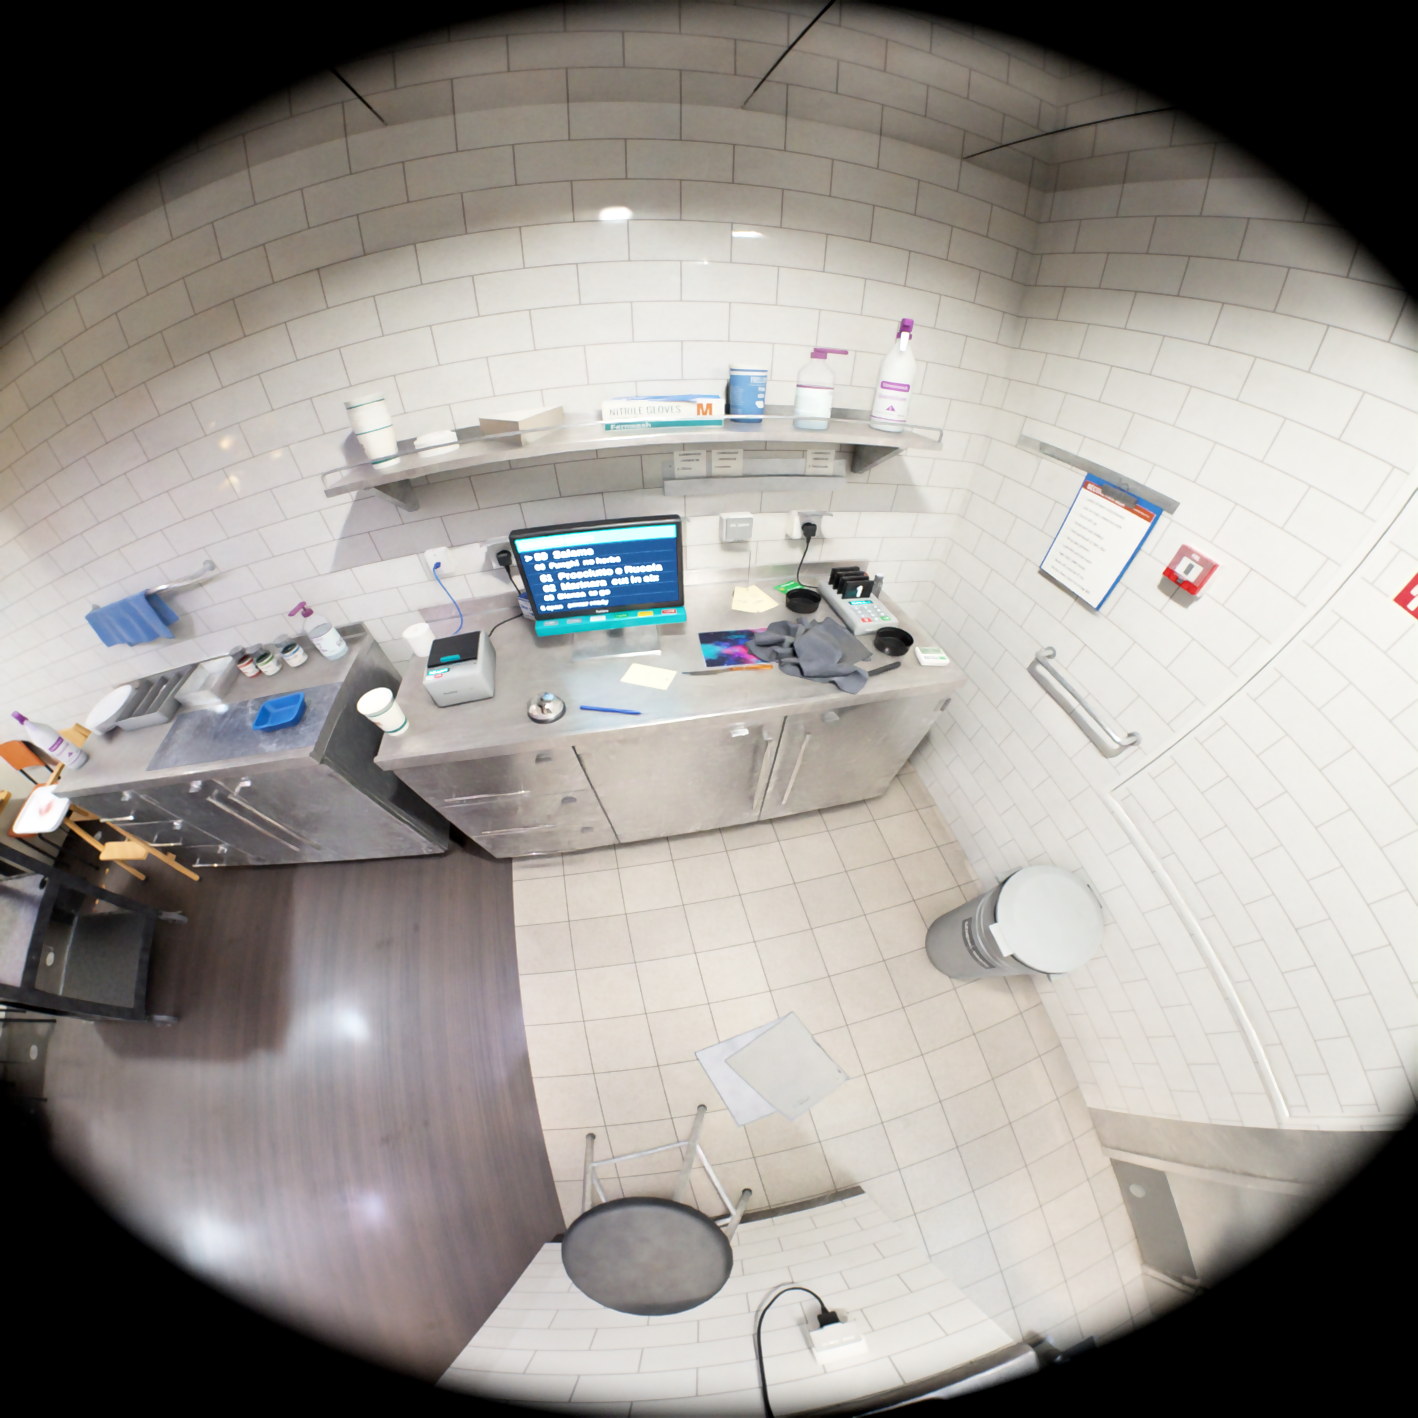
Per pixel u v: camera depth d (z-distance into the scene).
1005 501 1.083
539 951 1.325
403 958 1.248
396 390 0.697
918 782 1.848
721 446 1.006
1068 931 0.874
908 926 1.396
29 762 0.981
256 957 1.135
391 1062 0.968
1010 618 1.203
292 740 0.881
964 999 1.183
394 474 0.672
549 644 1.137
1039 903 0.940
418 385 0.705
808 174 0.444
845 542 1.331
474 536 1.061
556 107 0.260
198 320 0.378
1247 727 0.569
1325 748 0.414
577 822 1.295
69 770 0.730
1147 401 0.569
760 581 1.372
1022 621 1.158
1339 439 0.264
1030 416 0.877
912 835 1.664
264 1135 0.645
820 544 1.322
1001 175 0.400
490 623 1.211
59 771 0.884
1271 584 0.476
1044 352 0.735
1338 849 0.375
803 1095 0.985
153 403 0.462
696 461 1.026
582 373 0.785
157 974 0.951
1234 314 0.302
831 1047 1.103
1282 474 0.386
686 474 1.048
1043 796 1.177
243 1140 0.601
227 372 0.503
